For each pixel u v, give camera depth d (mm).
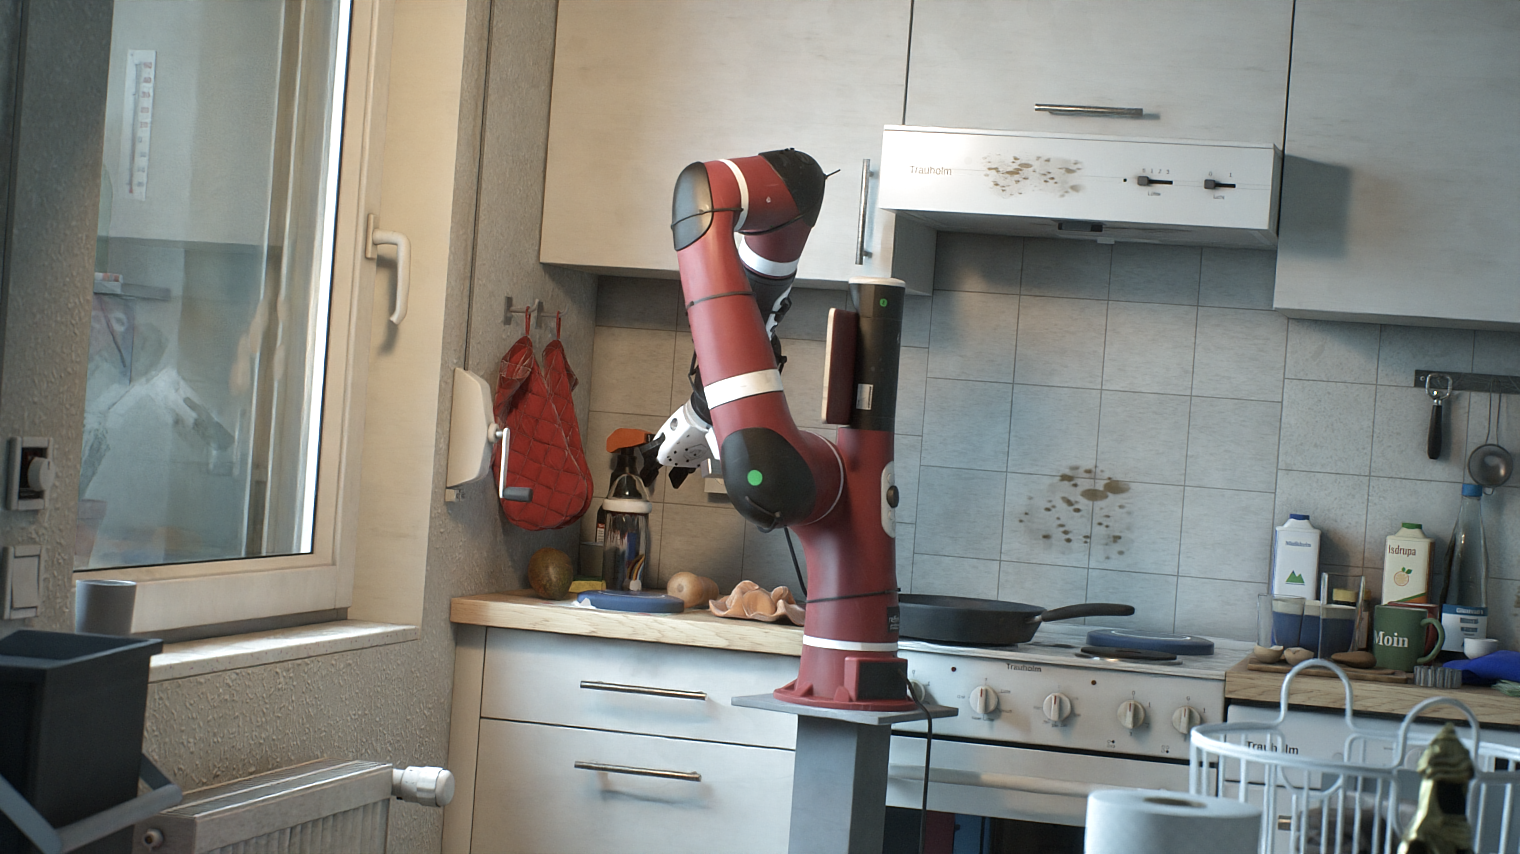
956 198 4409
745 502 3938
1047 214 4373
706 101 4666
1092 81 4505
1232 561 4761
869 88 4597
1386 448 4700
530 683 4467
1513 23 4343
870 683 4052
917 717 4057
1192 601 4778
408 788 3915
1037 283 4851
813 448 4000
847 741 4065
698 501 4998
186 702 3600
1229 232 4456
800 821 4101
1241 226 4298
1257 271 4757
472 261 4414
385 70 4321
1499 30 4348
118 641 2655
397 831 4322
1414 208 4377
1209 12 4459
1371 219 4393
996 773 4258
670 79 4682
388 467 4373
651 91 4690
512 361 4607
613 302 5042
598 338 5049
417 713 4366
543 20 4683
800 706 4027
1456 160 4362
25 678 2353
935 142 4419
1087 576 4823
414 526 4361
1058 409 4839
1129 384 4809
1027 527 4850
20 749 2361
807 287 4940
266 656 3824
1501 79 4346
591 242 4713
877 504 4084
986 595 4867
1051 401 4842
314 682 3981
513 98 4575
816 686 4069
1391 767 2239
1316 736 4145
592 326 5041
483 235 4490
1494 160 4348
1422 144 4375
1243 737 2506
